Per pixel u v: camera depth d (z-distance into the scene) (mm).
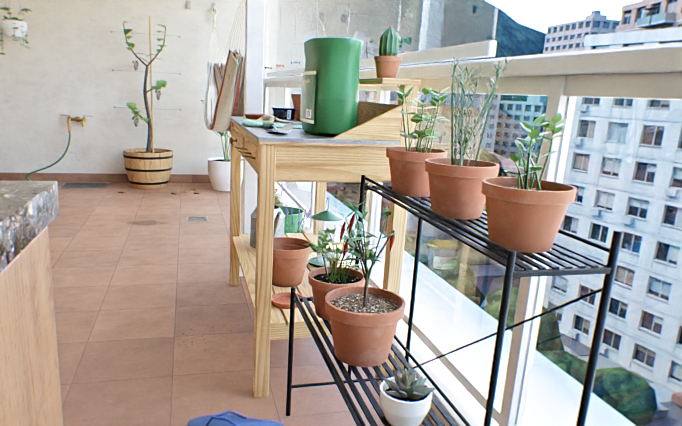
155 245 3248
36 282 391
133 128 5125
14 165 4955
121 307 2332
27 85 4816
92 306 2327
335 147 1572
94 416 1567
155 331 2123
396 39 1626
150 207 4232
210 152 5357
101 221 3737
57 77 4858
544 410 1714
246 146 1933
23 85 4808
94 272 2740
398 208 1658
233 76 3108
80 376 1774
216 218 3987
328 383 1623
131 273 2752
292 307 1528
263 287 1616
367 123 1566
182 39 5031
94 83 4944
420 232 1566
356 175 1610
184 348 1998
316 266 2185
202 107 5229
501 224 906
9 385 330
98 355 1916
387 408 938
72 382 1737
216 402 1667
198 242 3355
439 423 969
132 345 2001
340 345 1155
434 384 1054
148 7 4894
